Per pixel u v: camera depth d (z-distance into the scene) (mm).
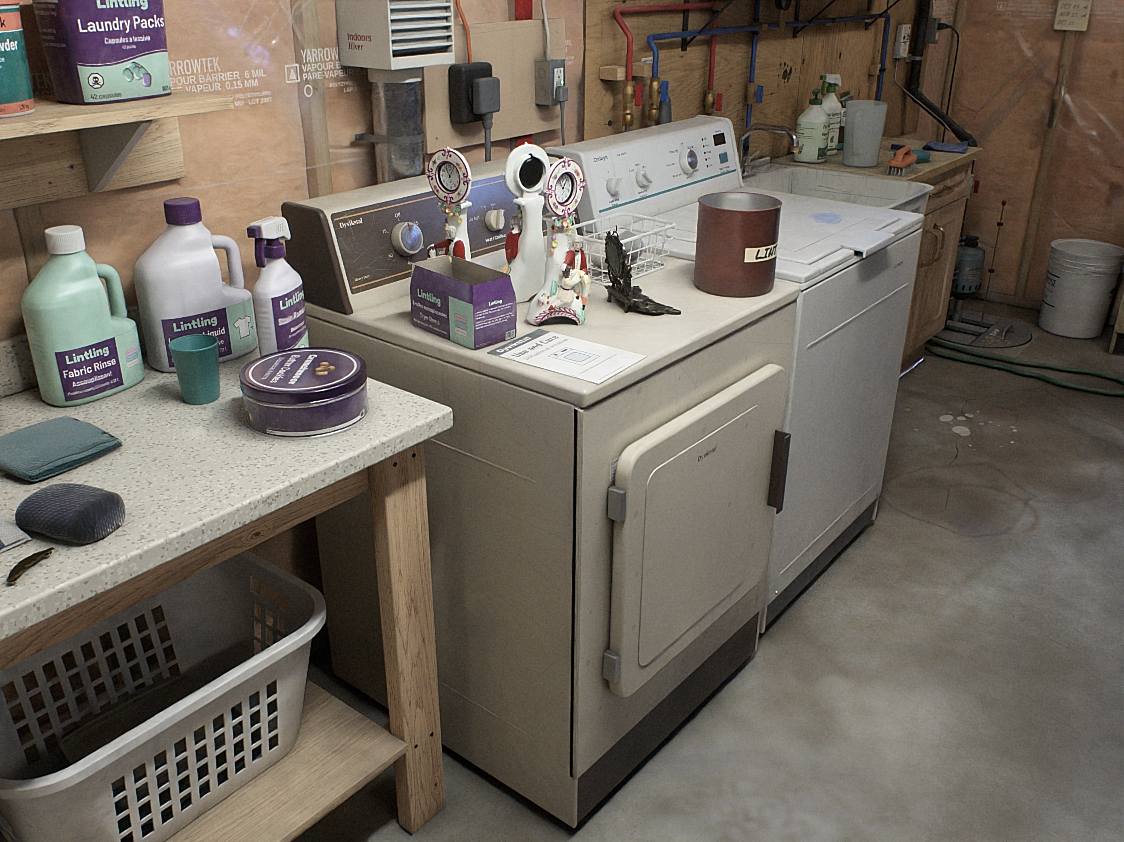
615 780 1937
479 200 2025
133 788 1463
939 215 3582
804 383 2163
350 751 1753
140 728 1417
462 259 1722
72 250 1521
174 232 1651
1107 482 3143
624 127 2621
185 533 1242
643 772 2021
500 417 1610
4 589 1120
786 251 2164
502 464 1645
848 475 2564
